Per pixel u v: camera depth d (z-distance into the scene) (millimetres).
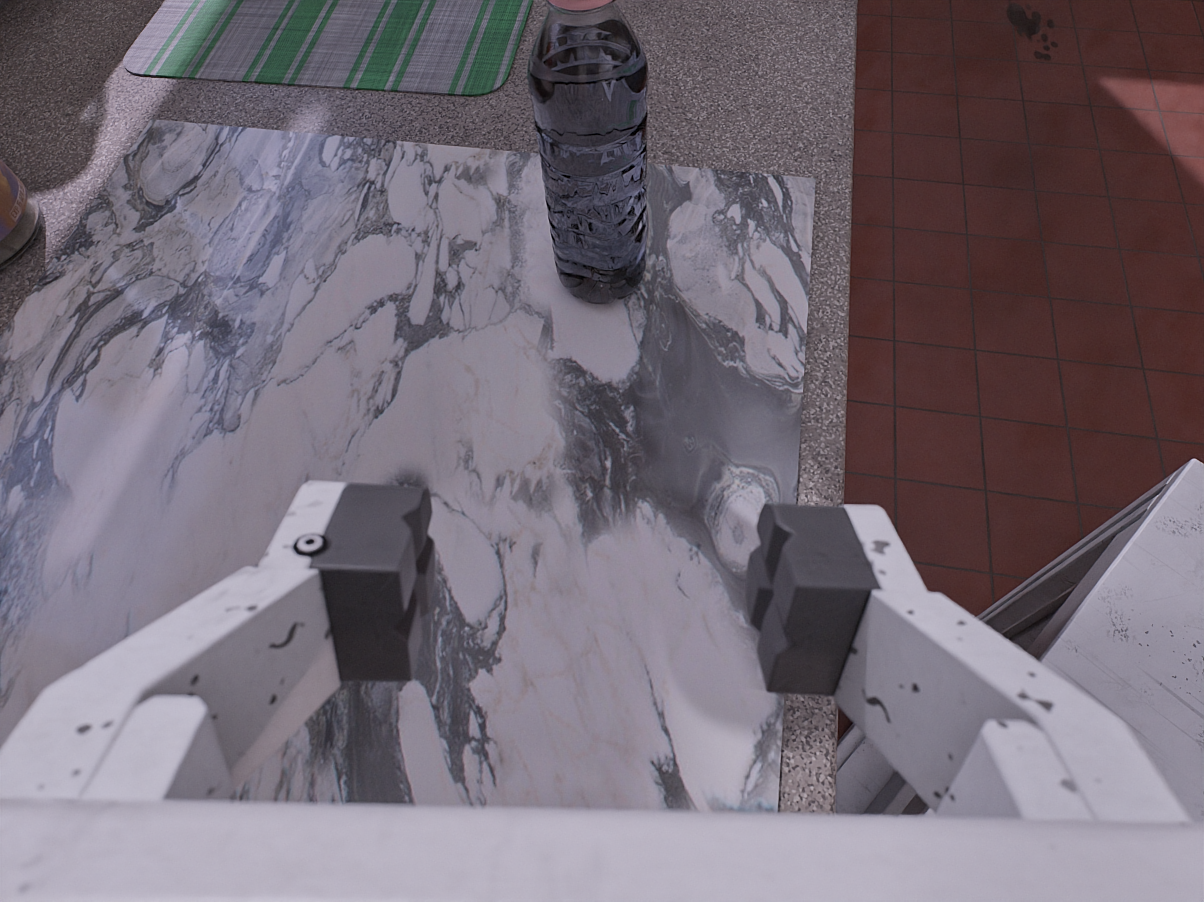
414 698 299
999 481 1324
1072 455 1343
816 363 372
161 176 454
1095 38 1909
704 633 307
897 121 1789
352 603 81
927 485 1326
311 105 486
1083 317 1489
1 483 355
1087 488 1311
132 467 356
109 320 401
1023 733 65
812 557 85
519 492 341
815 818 51
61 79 510
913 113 1800
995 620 672
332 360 382
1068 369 1432
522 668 303
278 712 79
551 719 293
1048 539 1269
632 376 369
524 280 402
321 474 350
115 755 58
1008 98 1812
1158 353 1441
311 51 511
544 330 386
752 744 285
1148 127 1744
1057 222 1613
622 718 292
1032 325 1485
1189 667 404
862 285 1551
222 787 65
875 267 1573
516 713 294
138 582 328
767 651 91
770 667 89
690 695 295
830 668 88
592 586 318
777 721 289
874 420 1395
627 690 297
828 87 474
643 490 339
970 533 1280
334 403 369
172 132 474
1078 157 1706
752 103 469
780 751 284
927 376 1437
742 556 322
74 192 455
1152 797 61
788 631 85
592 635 308
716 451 347
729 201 425
